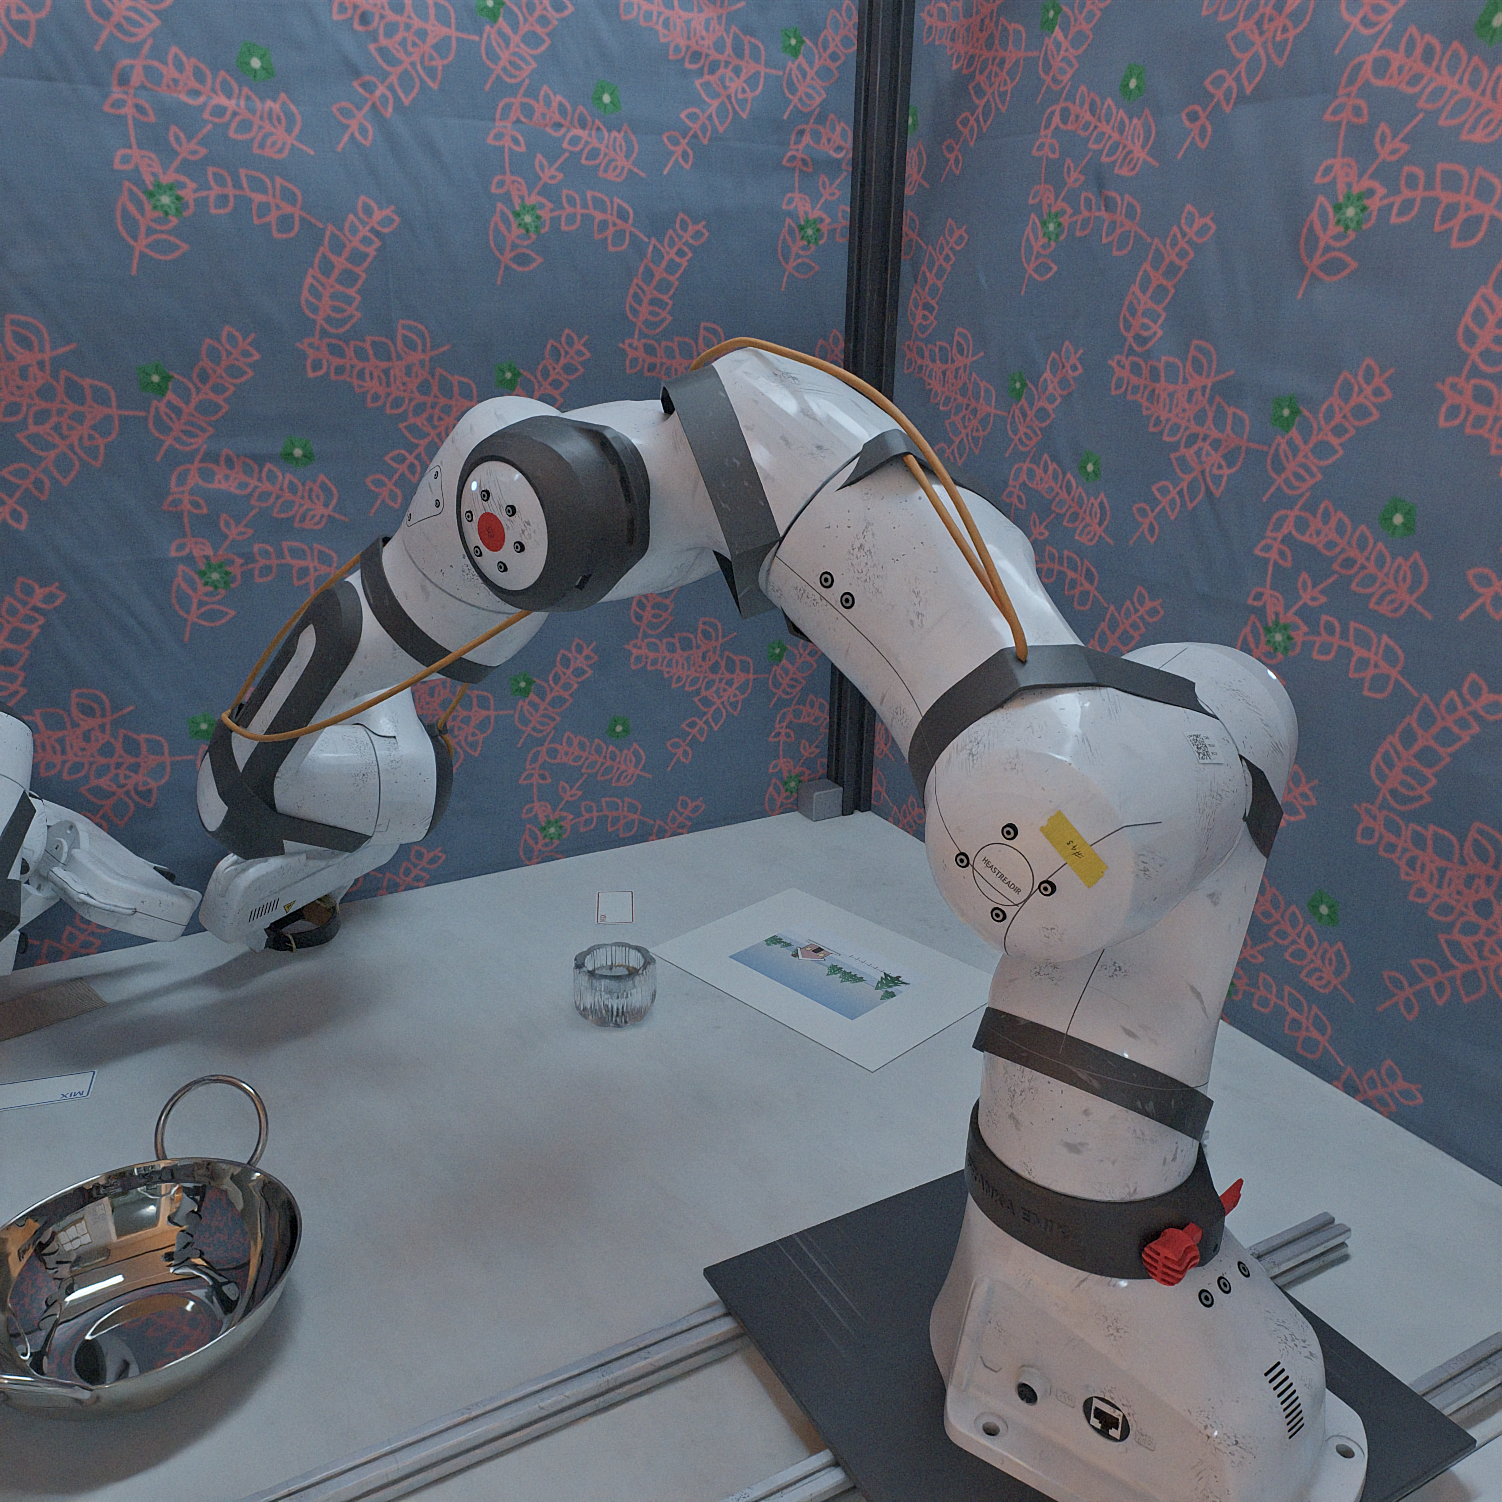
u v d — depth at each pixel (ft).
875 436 2.027
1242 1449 1.959
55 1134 3.039
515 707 4.264
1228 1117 3.179
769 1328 2.392
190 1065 3.308
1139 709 1.782
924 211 4.181
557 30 3.695
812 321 4.372
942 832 1.752
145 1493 2.157
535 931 4.017
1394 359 2.875
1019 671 1.776
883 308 4.366
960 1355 2.204
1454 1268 2.708
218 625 3.728
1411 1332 2.539
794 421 2.054
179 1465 2.207
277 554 3.748
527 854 4.455
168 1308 2.530
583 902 4.211
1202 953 2.030
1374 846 3.103
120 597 3.581
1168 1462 2.018
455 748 4.203
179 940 3.927
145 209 3.337
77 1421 2.289
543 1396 2.264
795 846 4.665
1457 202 2.709
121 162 3.283
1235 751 1.875
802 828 4.823
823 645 2.102
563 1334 2.484
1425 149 2.750
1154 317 3.434
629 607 4.359
